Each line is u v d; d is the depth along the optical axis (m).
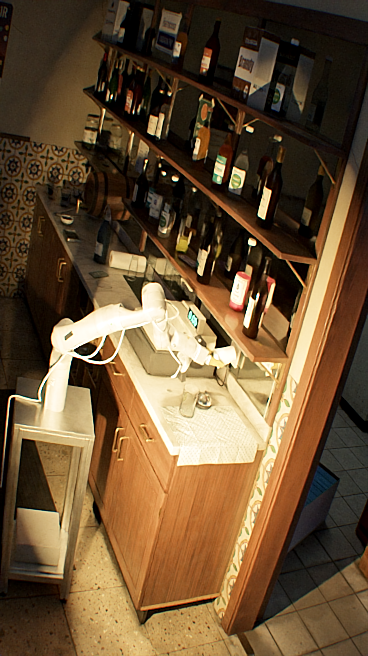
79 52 4.663
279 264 2.629
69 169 5.027
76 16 4.532
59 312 4.095
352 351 2.519
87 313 3.635
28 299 5.028
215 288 2.949
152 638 2.734
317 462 2.709
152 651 2.669
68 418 2.472
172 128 3.678
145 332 2.937
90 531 3.208
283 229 2.610
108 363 3.067
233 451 2.570
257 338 2.591
